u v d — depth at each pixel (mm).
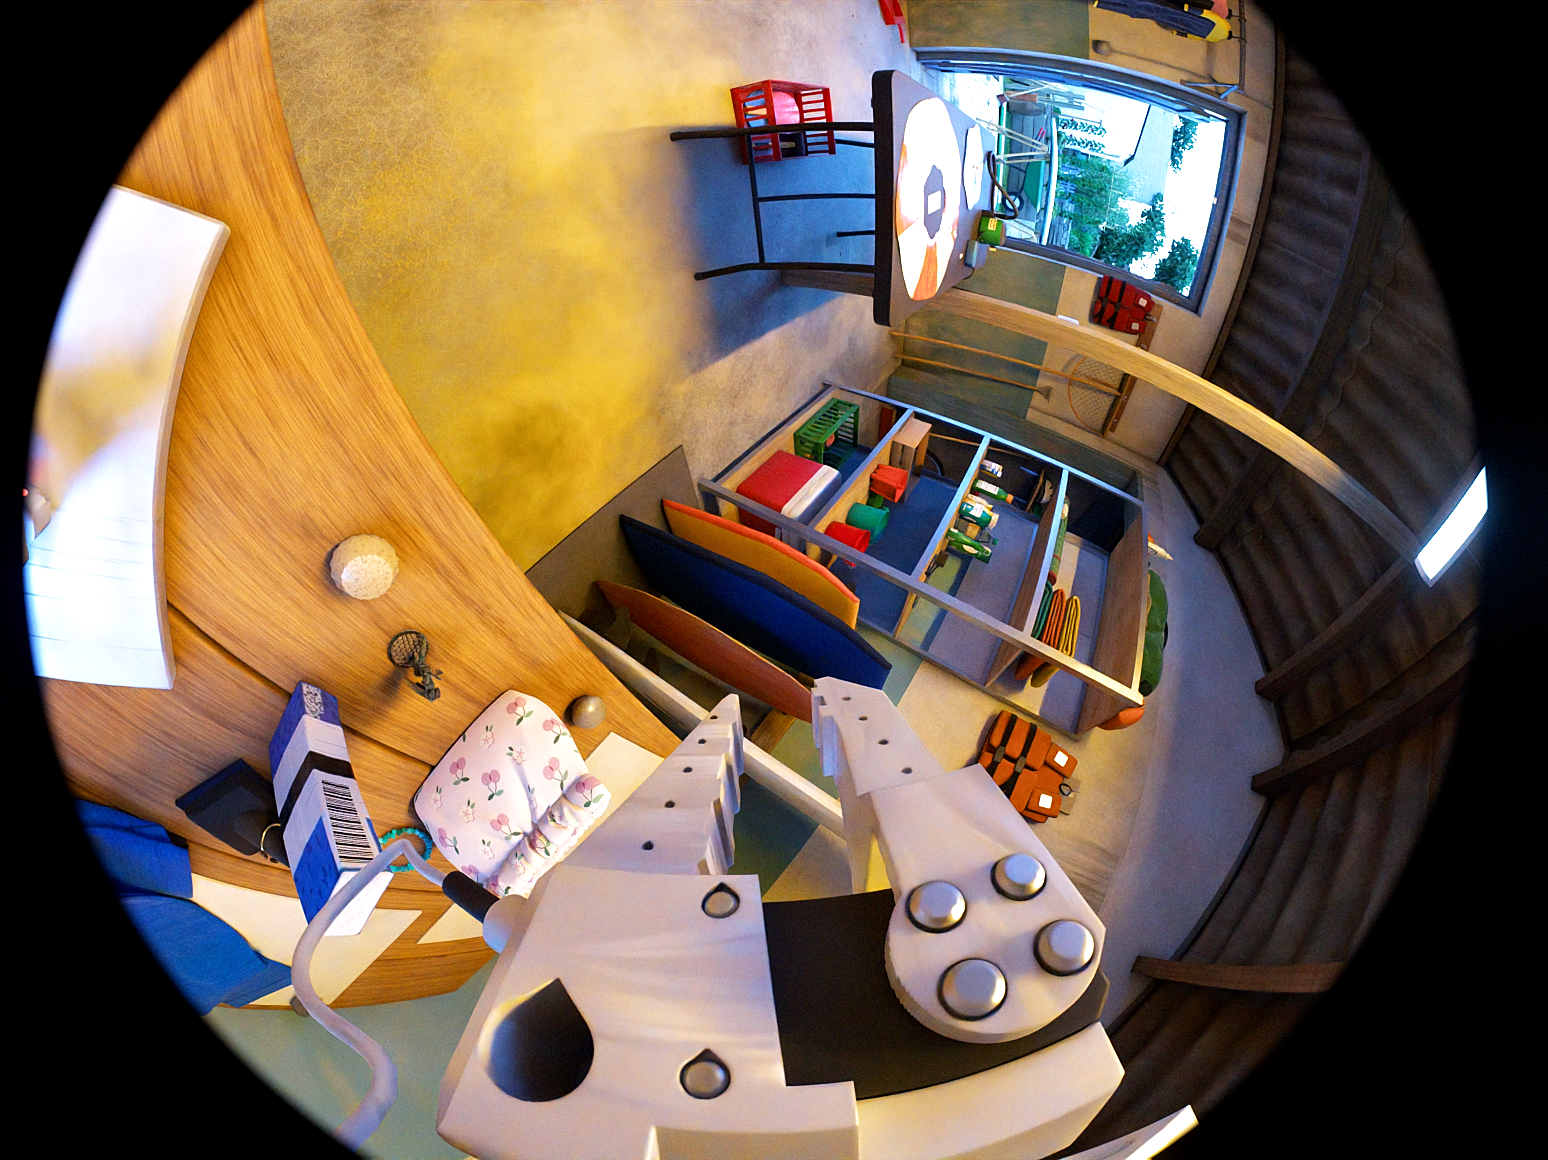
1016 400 2660
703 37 682
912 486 2111
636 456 1394
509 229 706
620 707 357
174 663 54
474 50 355
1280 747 754
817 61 1006
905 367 3106
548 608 246
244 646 88
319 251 72
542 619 244
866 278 1334
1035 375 2431
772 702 1315
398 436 133
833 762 86
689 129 882
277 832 80
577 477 1226
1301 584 847
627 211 915
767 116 909
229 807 66
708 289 1295
